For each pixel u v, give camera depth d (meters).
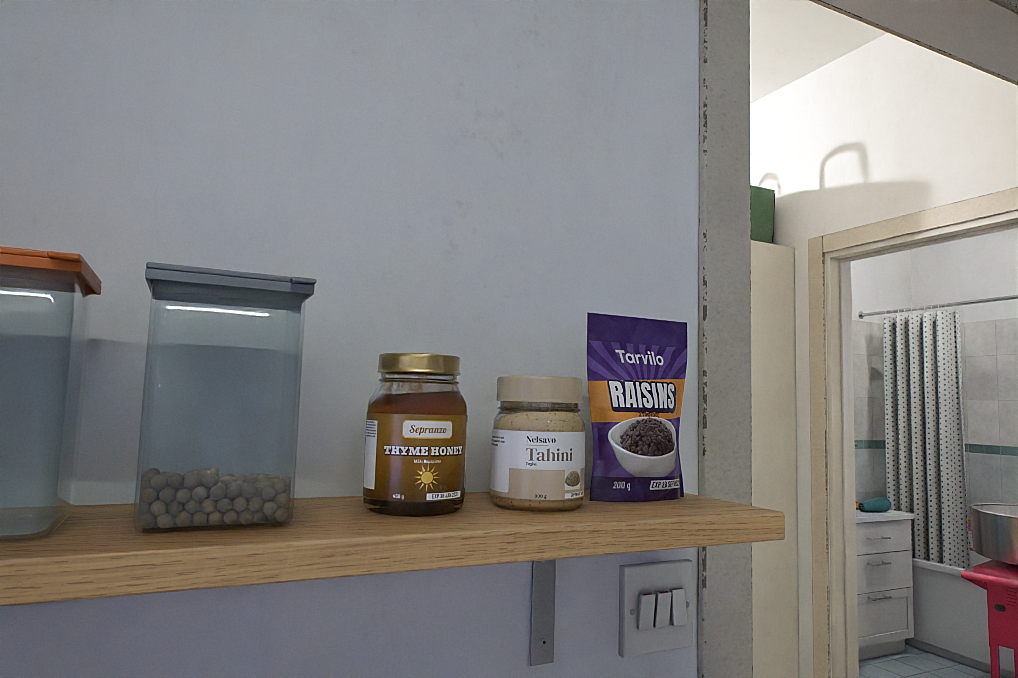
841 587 2.435
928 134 2.220
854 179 2.461
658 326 0.606
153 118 0.508
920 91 2.255
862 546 3.895
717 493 0.707
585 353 0.662
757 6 2.246
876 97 2.402
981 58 1.191
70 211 0.480
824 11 2.263
